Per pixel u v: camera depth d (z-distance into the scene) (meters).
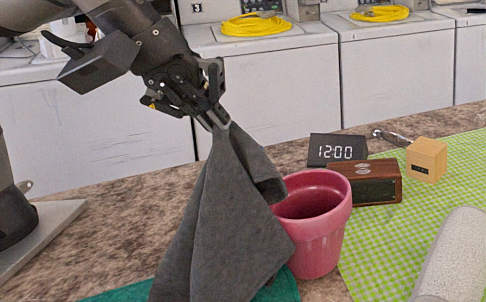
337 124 2.369
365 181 0.892
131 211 0.914
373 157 1.089
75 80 0.505
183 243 0.651
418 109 2.570
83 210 0.920
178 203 0.935
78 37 1.926
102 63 0.492
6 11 0.545
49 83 1.782
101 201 0.950
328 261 0.731
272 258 0.656
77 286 0.740
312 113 2.292
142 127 1.957
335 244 0.728
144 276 0.751
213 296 0.625
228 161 0.643
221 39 2.142
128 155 1.962
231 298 0.634
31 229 0.843
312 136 1.066
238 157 0.696
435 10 2.791
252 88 2.131
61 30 1.896
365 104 2.413
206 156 2.118
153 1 2.371
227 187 0.637
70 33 1.917
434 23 2.476
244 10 2.567
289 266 0.730
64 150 1.858
